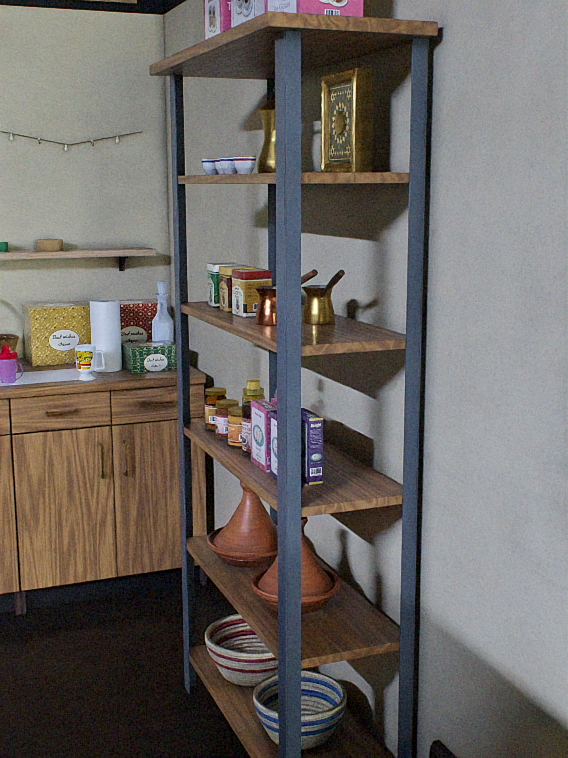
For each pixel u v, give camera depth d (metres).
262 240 3.347
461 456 2.245
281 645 2.374
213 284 2.901
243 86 3.409
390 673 2.672
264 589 2.644
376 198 2.542
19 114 4.147
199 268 4.062
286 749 2.400
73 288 4.357
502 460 2.091
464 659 2.300
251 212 3.428
